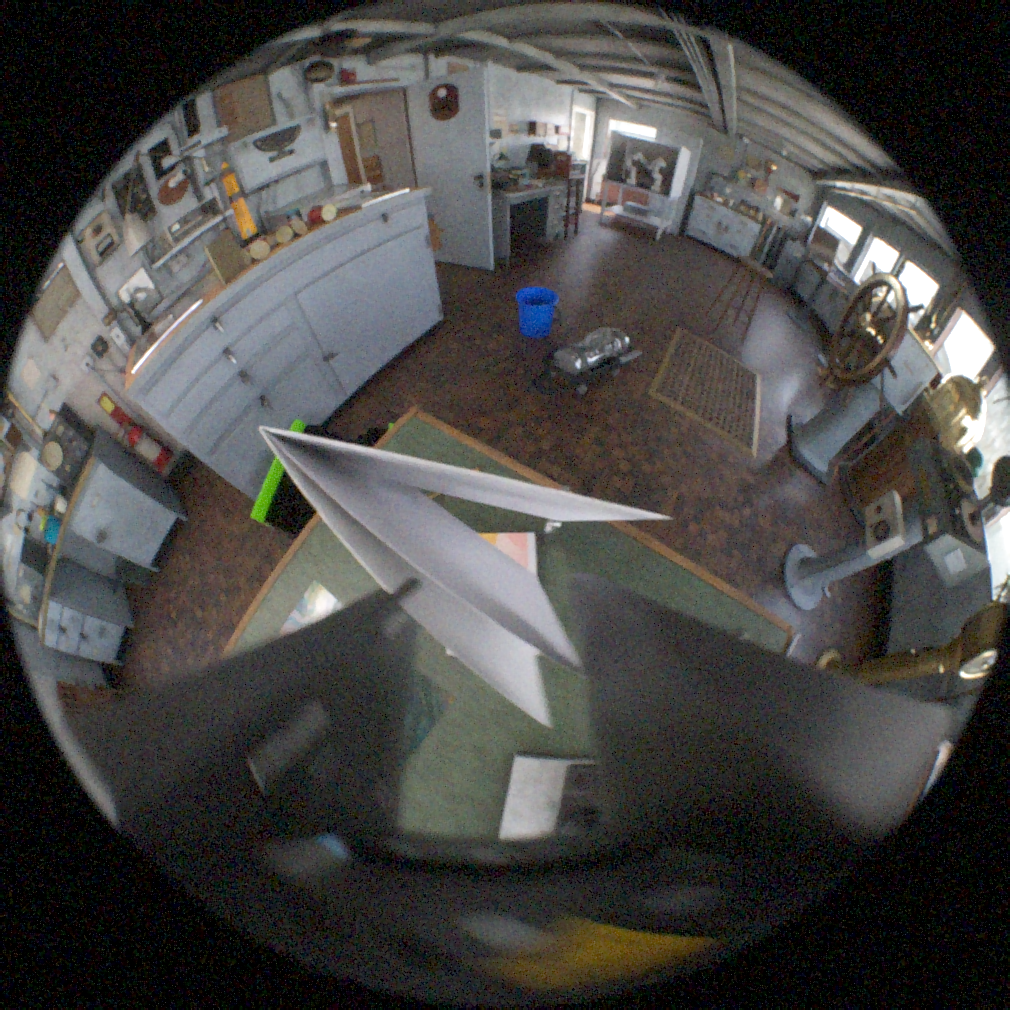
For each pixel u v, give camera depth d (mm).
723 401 1656
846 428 1120
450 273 2372
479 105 949
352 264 1092
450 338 1889
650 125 2083
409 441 470
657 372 1753
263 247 716
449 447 464
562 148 2583
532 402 1622
